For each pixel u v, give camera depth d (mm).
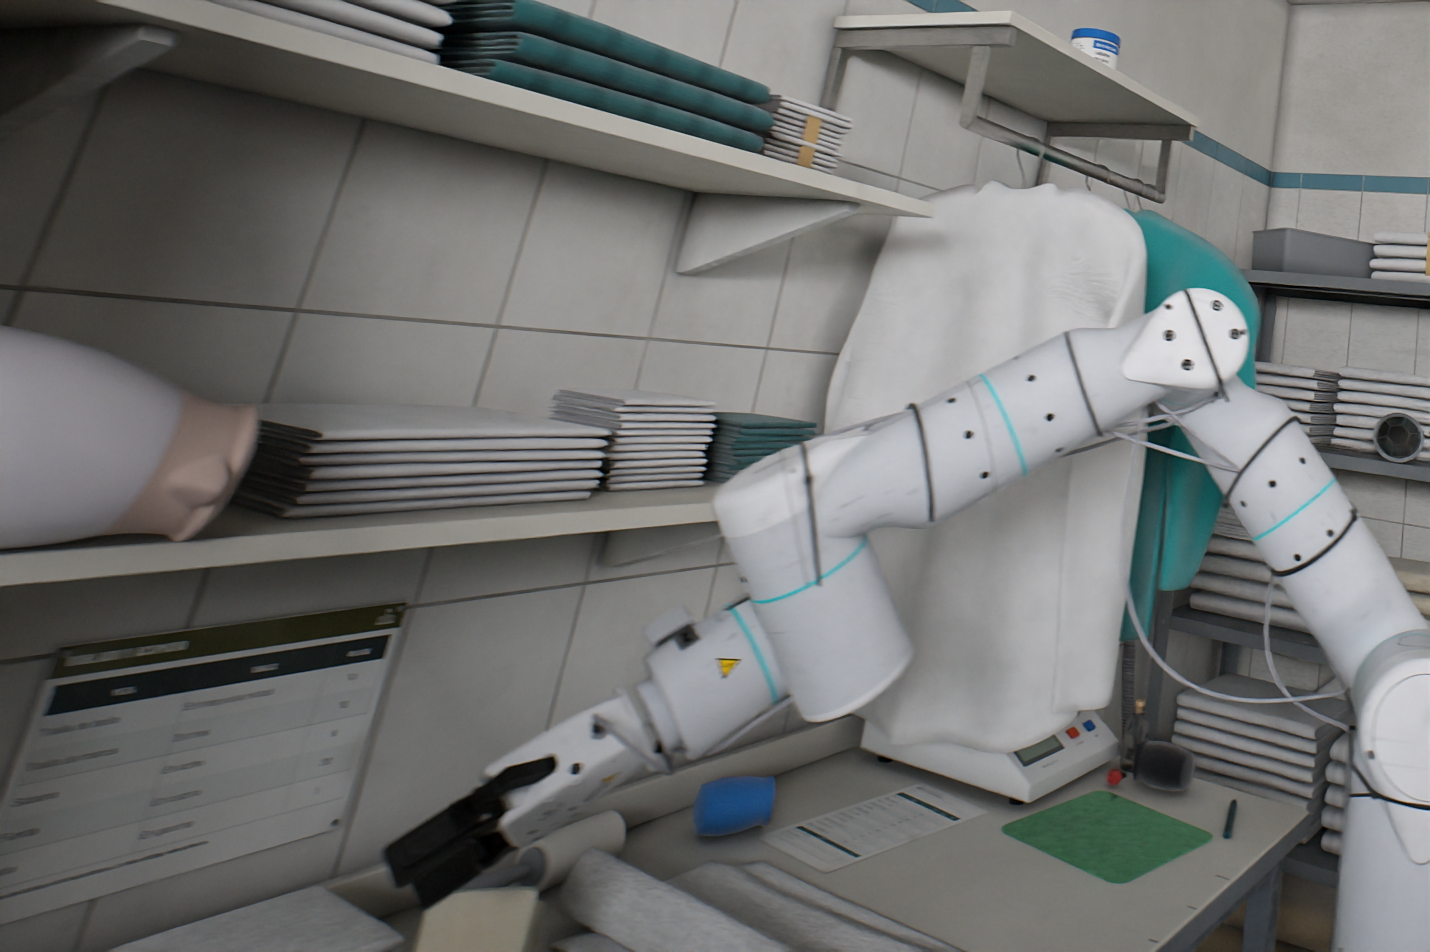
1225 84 3066
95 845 952
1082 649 1429
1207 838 1548
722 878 1246
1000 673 1482
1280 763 2509
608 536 1381
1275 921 1642
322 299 1110
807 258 1687
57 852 931
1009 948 1212
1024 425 982
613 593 1394
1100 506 1477
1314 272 2861
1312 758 2488
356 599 1135
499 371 1267
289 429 900
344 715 1122
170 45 790
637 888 1120
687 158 1165
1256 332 1740
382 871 1131
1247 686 2763
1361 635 1052
